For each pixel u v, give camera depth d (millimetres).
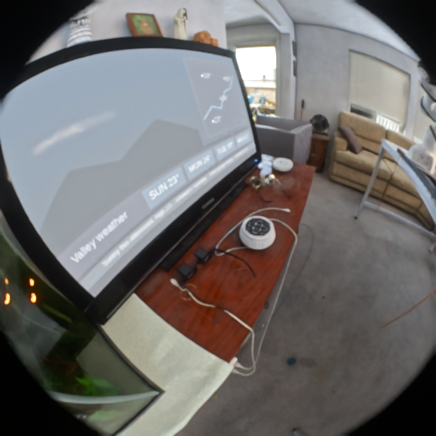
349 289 900
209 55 473
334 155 1739
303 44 1505
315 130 2040
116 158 321
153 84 344
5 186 108
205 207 588
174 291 418
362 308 771
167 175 449
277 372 601
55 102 161
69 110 197
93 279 297
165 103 393
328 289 936
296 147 1175
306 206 1586
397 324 571
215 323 351
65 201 238
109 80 245
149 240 426
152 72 328
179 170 481
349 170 1677
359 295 847
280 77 2120
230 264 478
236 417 408
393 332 544
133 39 231
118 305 344
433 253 845
